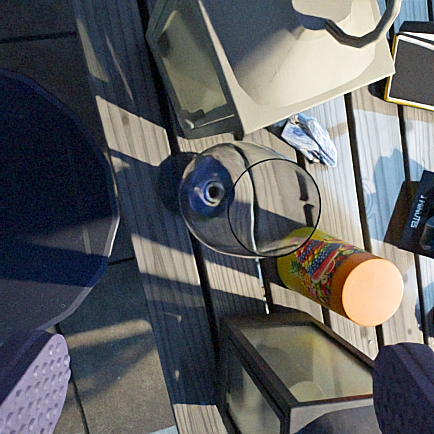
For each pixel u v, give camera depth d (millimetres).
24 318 879
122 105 418
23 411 86
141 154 430
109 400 1220
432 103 515
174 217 449
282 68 247
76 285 900
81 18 397
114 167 424
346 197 508
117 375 1216
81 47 402
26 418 89
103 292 1171
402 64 495
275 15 234
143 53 417
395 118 512
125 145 425
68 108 849
